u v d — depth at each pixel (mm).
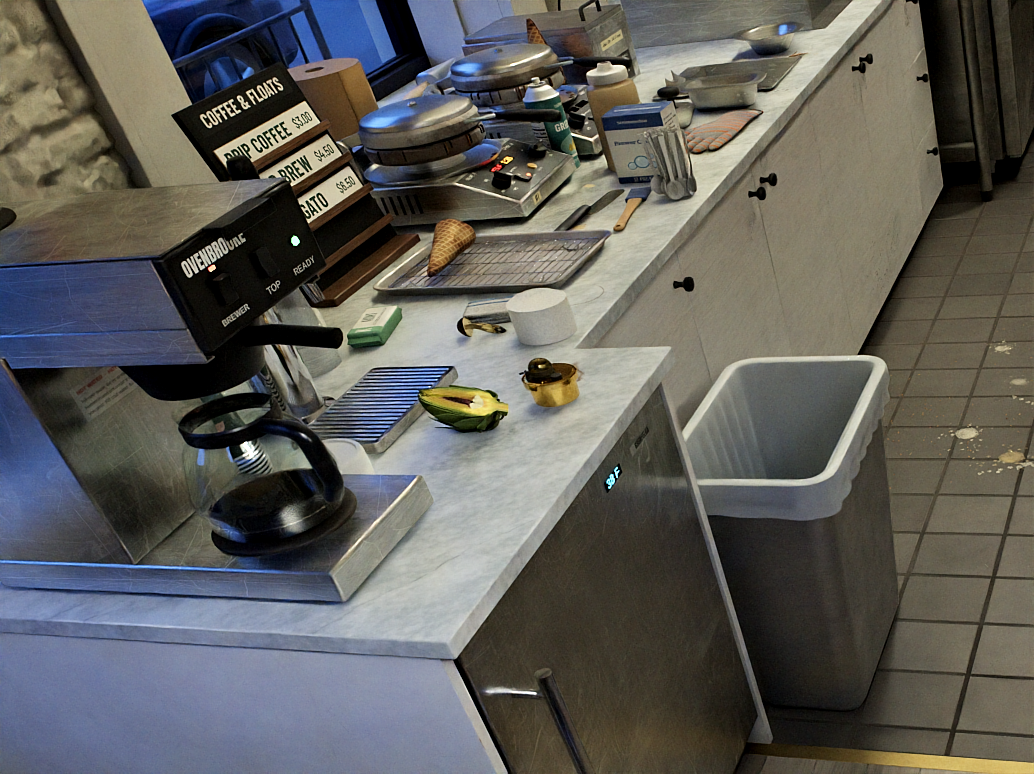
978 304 3804
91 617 1530
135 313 1242
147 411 1515
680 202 2421
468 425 1725
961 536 2839
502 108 2817
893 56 3751
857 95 3412
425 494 1579
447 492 1640
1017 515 2870
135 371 1344
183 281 1214
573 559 1672
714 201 2453
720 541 2183
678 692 1992
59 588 1573
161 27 6530
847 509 2195
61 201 1429
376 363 2024
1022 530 2819
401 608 1437
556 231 2329
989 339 3606
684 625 2010
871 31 3529
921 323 3761
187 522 1571
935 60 4359
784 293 2895
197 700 1576
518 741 1551
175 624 1487
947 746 2309
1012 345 3551
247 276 1291
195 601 1522
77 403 1423
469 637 1408
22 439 1408
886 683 2476
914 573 2755
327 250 2320
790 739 2391
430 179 2479
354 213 2399
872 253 3572
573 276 2195
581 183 2620
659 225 2335
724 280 2560
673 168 2412
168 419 1545
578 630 1688
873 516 2378
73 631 1543
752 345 2711
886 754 2316
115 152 2278
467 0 3469
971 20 4100
